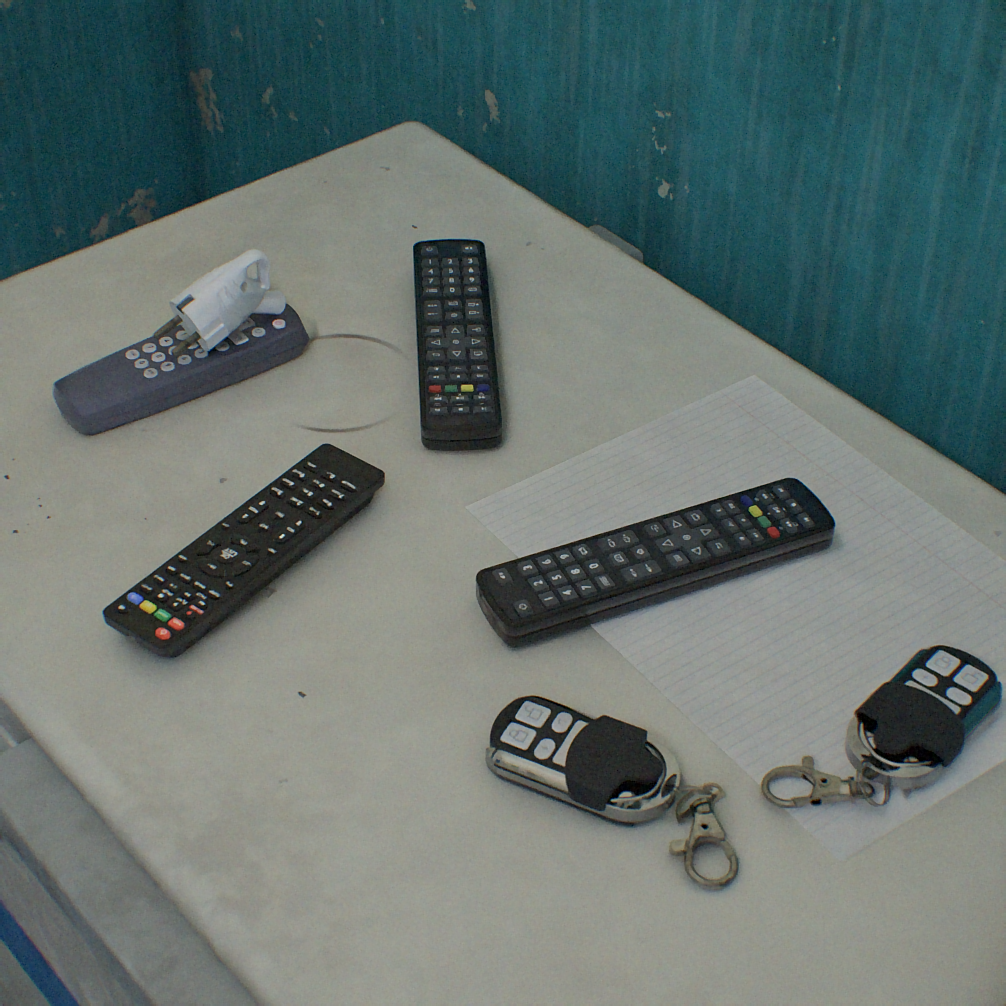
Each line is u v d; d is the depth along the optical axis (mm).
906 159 1091
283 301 1111
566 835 847
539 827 851
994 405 1118
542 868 833
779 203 1192
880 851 842
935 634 947
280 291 1174
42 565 980
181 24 1729
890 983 789
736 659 932
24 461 1045
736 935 807
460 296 1138
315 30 1548
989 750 888
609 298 1171
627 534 972
